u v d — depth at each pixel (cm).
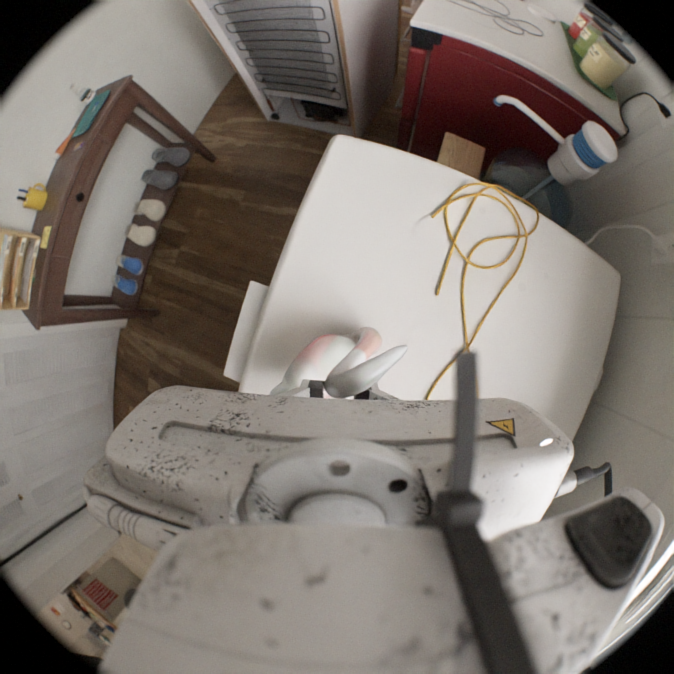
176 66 74.2
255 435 10.0
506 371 34.4
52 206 48.7
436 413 12.0
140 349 135.8
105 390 132.8
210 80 102.8
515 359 34.1
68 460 97.6
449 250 33.9
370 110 102.2
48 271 54.6
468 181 32.6
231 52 61.1
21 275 52.2
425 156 90.4
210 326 129.2
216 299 127.7
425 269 34.5
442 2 26.4
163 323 132.4
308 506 7.3
